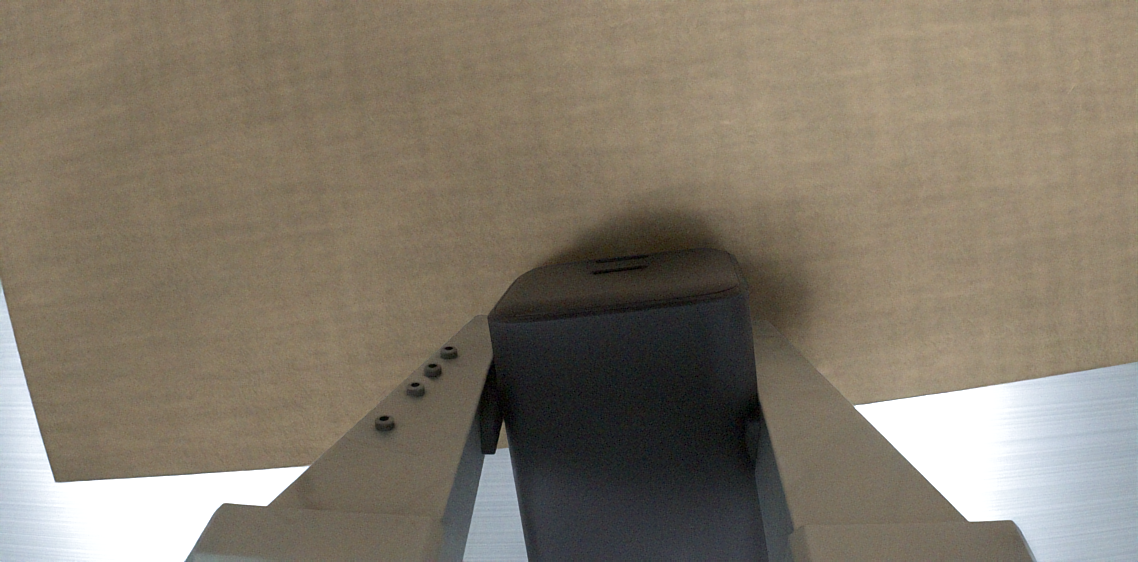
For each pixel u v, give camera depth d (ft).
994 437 0.558
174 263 0.559
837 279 0.532
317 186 0.543
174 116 0.541
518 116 0.527
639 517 0.435
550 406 0.427
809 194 0.524
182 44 0.532
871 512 0.341
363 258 0.550
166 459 0.587
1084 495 0.562
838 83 0.511
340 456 0.377
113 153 0.548
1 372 0.600
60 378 0.582
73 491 0.614
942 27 0.500
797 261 0.532
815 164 0.520
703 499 0.431
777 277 0.535
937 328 0.534
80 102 0.543
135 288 0.565
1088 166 0.508
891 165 0.517
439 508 0.344
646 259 0.503
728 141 0.521
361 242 0.548
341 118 0.534
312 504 0.343
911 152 0.515
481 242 0.543
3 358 0.598
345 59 0.527
